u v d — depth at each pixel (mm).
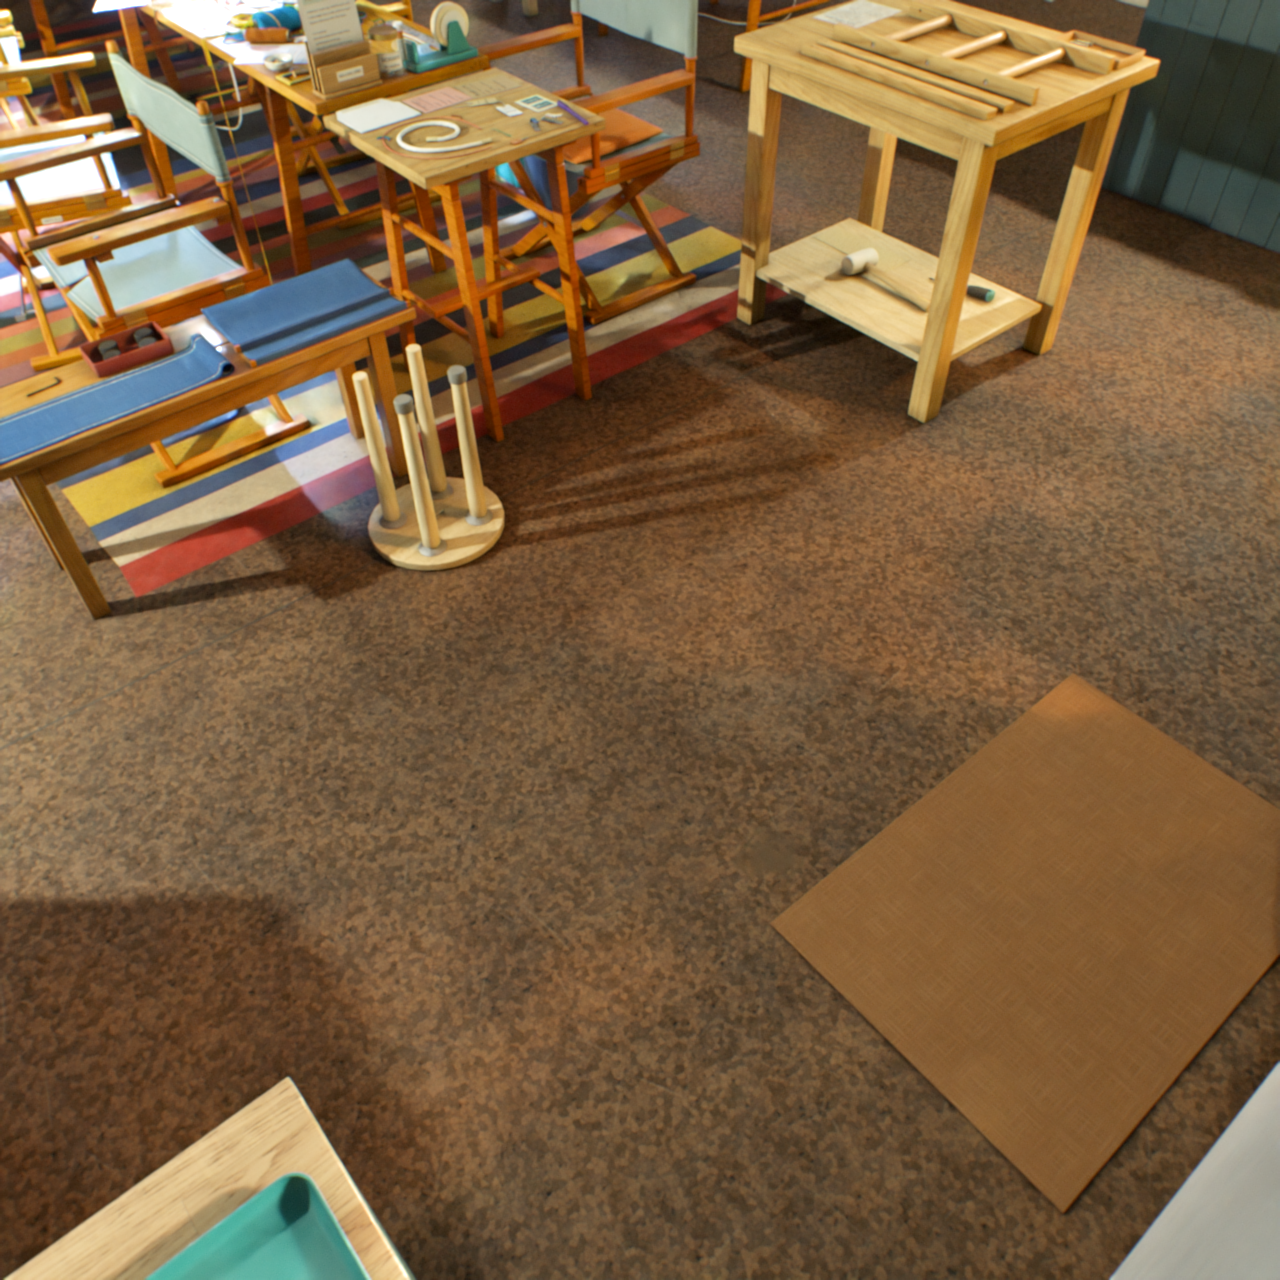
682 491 2708
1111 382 3026
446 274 3519
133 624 2401
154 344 2322
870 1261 1500
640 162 3041
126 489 2743
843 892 1900
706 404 2976
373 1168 1594
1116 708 2187
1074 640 2329
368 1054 1714
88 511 2683
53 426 2167
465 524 2589
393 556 2511
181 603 2447
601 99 2846
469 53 2749
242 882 1936
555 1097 1663
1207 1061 1688
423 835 2001
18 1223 1548
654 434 2880
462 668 2295
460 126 2499
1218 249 3570
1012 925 1851
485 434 2890
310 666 2305
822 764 2104
